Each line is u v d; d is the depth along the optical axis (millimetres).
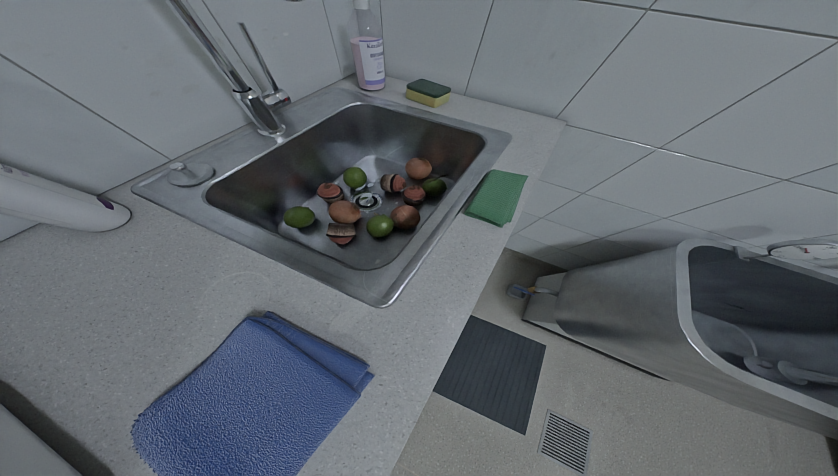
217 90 334
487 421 831
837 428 424
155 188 304
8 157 224
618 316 560
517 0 339
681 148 427
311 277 244
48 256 245
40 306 216
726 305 718
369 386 193
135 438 154
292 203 471
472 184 336
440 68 478
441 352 211
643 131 427
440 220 296
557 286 954
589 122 453
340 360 190
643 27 312
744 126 362
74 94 235
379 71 453
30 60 205
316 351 193
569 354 972
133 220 276
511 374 918
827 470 800
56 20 205
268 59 366
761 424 866
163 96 291
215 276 241
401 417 183
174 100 302
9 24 189
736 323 785
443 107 467
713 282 647
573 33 346
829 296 524
